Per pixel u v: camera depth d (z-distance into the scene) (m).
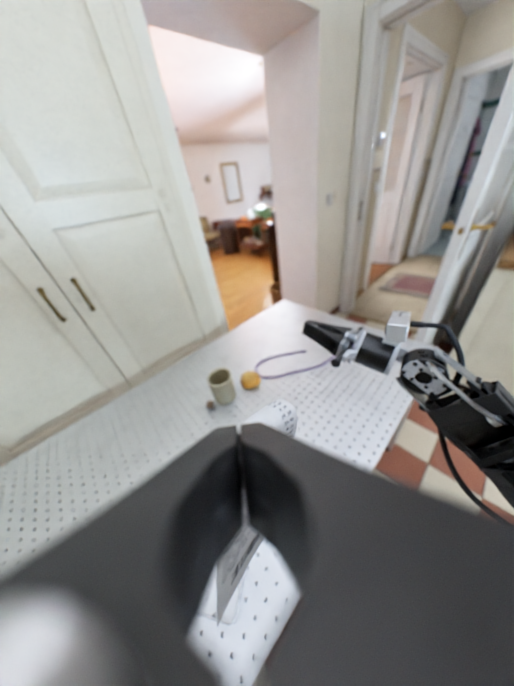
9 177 0.547
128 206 0.733
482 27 2.134
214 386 0.645
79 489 0.547
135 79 0.643
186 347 1.091
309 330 0.404
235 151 5.828
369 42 1.293
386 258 3.336
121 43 0.600
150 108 0.703
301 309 1.152
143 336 0.920
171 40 1.800
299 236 1.807
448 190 3.342
